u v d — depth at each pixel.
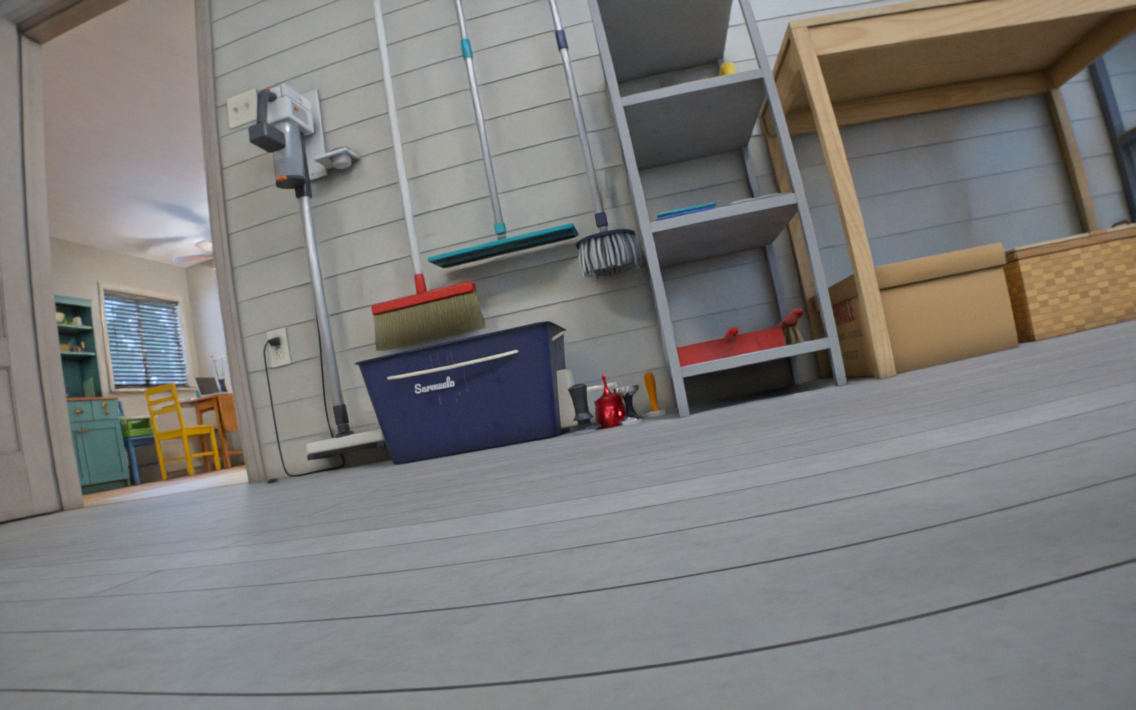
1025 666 0.126
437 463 1.308
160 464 5.527
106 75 3.335
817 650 0.167
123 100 3.642
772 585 0.230
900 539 0.244
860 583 0.209
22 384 2.011
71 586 0.471
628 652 0.197
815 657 0.164
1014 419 0.433
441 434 1.491
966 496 0.277
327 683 0.209
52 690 0.223
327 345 1.776
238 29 1.959
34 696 0.217
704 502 0.410
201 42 1.969
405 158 1.850
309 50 1.911
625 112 1.328
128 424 5.519
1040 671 0.122
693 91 1.274
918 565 0.210
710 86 1.267
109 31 2.972
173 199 5.357
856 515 0.296
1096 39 1.300
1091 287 1.185
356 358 1.869
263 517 0.818
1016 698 0.116
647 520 0.392
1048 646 0.131
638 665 0.186
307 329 1.897
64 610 0.379
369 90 1.874
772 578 0.237
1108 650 0.121
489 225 1.805
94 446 5.060
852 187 1.174
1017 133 1.565
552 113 1.780
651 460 0.688
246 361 1.931
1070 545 0.185
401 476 1.130
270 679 0.219
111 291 6.088
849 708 0.133
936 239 1.606
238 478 2.565
